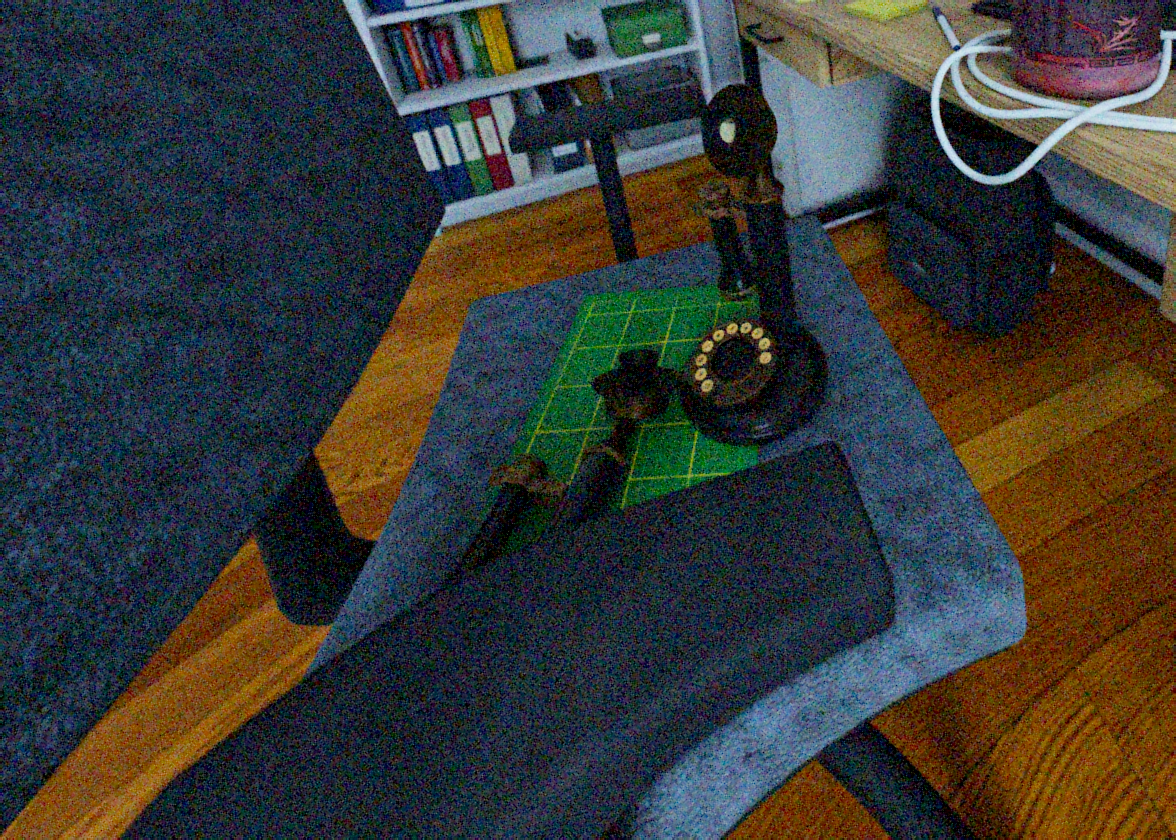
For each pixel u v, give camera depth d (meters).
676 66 2.223
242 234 0.396
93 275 0.332
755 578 0.250
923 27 0.688
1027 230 1.140
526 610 0.255
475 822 0.222
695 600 0.246
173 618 0.349
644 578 0.256
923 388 1.114
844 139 1.517
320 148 0.489
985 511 0.449
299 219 0.443
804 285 0.699
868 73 0.912
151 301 0.347
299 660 0.911
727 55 2.345
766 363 0.540
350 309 0.468
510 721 0.233
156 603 0.344
